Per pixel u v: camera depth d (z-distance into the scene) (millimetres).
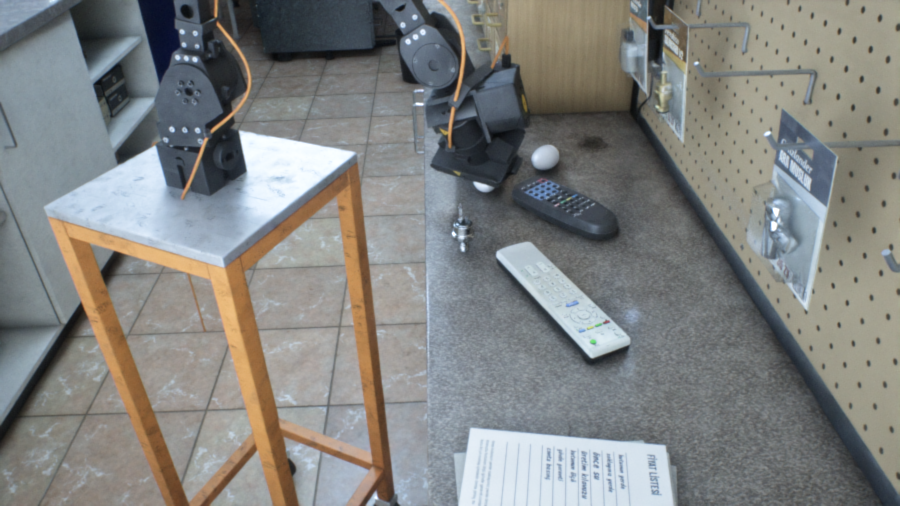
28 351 1961
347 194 1090
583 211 914
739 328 744
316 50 4290
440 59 827
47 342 1992
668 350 719
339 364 2024
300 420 1847
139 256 922
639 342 731
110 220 924
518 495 556
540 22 1158
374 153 3200
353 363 2026
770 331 738
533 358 715
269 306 2264
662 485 559
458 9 1866
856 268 588
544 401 665
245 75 4163
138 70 2836
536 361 712
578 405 659
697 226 918
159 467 1256
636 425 636
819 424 629
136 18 2719
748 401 656
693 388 672
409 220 2691
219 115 960
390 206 2787
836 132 609
